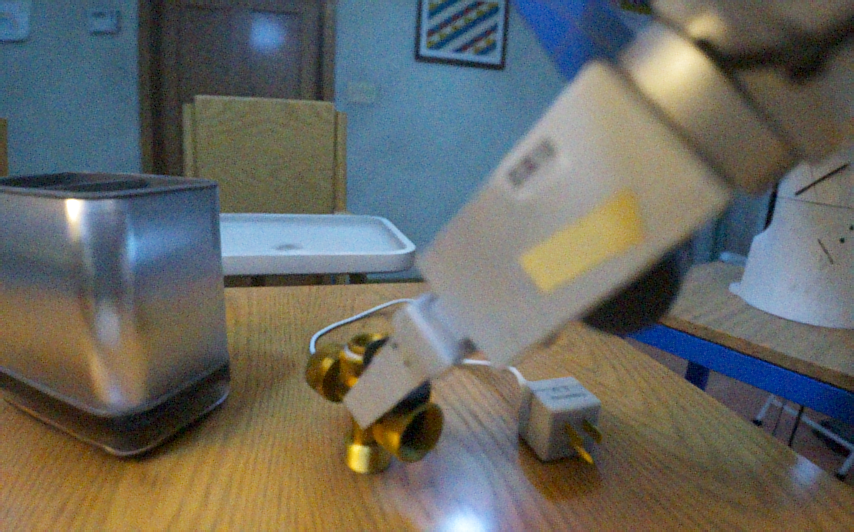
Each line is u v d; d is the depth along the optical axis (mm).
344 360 230
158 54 2270
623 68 119
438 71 2632
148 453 242
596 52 128
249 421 282
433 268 145
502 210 126
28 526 178
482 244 133
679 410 321
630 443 281
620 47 124
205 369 269
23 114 2094
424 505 224
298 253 581
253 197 1091
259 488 226
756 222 3236
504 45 2678
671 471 255
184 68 2332
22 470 212
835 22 68
